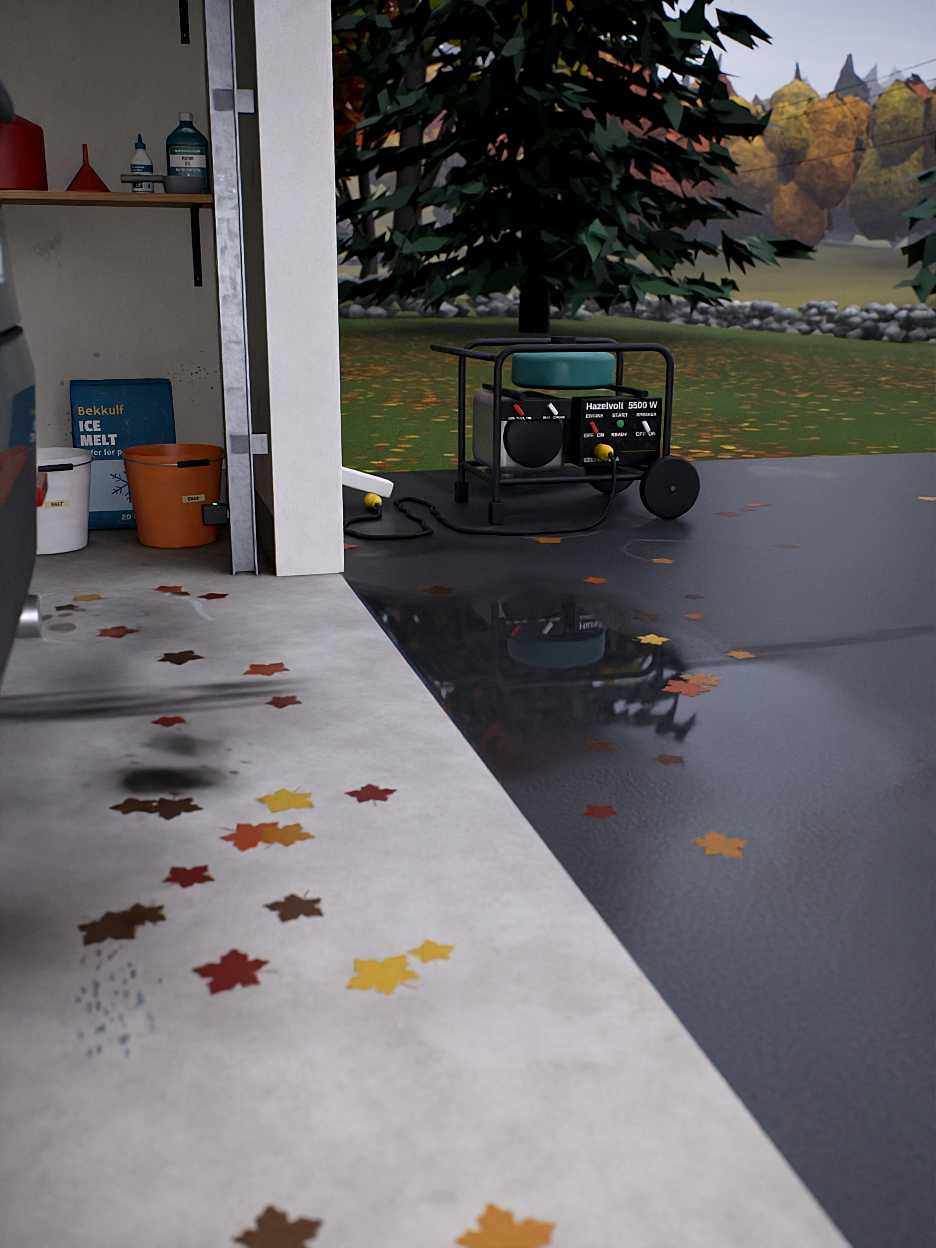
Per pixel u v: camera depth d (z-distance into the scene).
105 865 1.561
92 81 3.475
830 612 2.782
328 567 3.128
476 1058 1.176
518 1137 1.068
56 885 1.509
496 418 3.684
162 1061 1.170
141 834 1.649
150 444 3.641
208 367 3.766
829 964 1.342
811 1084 1.140
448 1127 1.080
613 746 1.970
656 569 3.193
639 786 1.814
